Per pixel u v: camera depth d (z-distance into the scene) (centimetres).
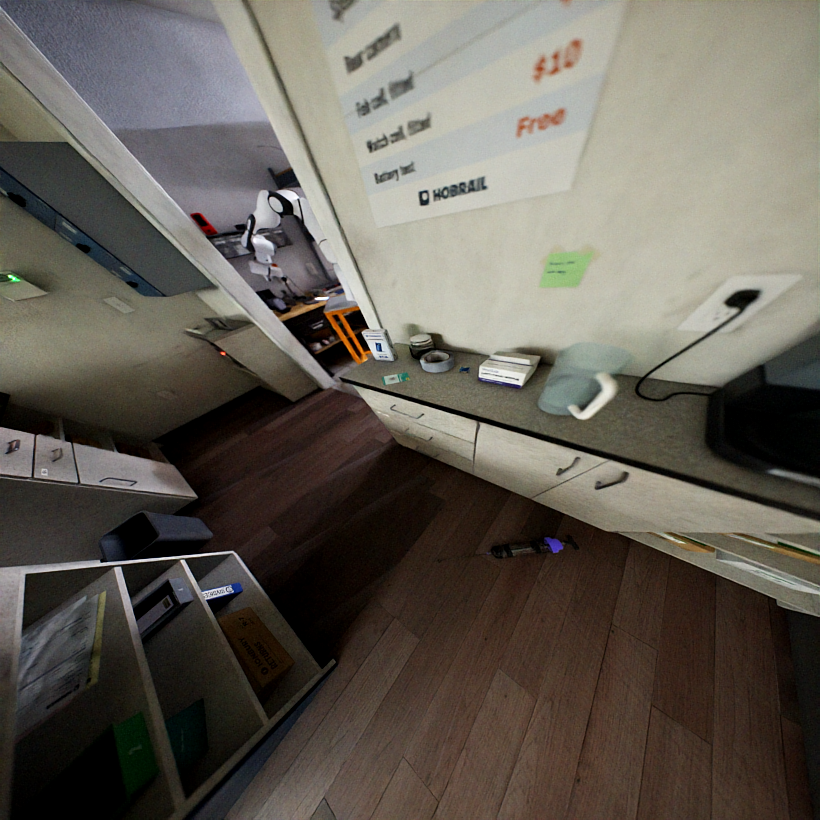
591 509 76.5
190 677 62.6
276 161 161.2
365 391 84.3
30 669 54.9
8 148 77.3
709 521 47.9
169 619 72.7
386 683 75.0
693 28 22.1
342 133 42.5
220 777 42.8
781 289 33.1
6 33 65.6
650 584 82.5
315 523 120.5
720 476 35.4
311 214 117.2
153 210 98.7
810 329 35.3
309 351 204.8
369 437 162.5
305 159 48.3
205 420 210.9
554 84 27.9
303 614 92.2
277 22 34.6
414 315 74.9
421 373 72.2
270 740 54.9
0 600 48.6
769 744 57.2
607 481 54.3
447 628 82.4
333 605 92.8
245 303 139.6
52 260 118.6
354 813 59.2
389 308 77.8
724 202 29.4
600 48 24.8
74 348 137.4
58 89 73.9
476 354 75.6
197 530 120.3
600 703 65.6
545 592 85.4
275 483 145.0
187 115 126.5
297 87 39.9
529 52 26.9
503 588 88.2
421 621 84.9
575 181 33.9
